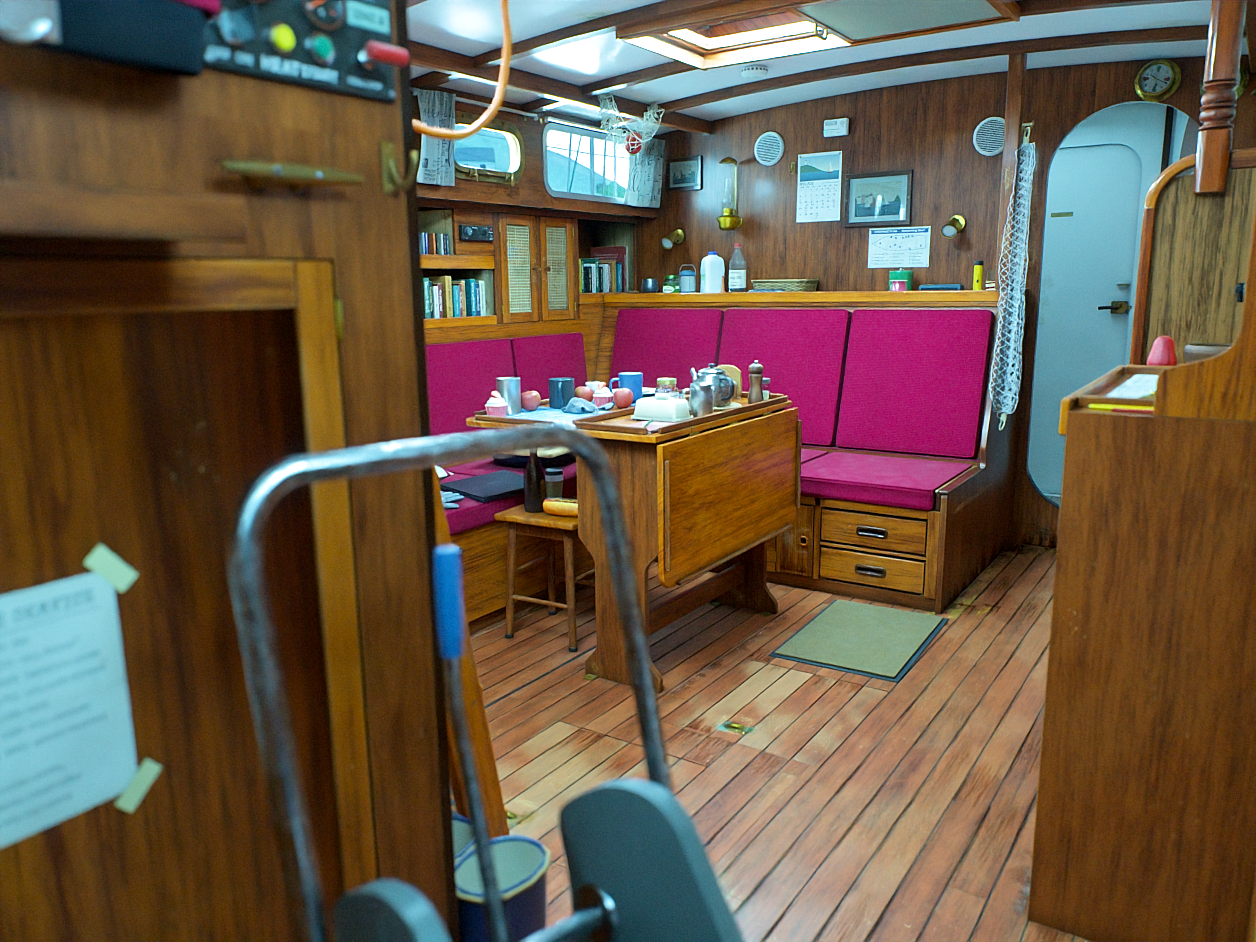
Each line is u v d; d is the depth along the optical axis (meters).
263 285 0.882
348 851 1.039
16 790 0.749
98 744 0.800
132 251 0.778
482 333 3.985
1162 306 2.204
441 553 0.741
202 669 0.874
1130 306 4.610
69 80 0.725
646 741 0.824
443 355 3.721
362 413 0.994
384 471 0.704
